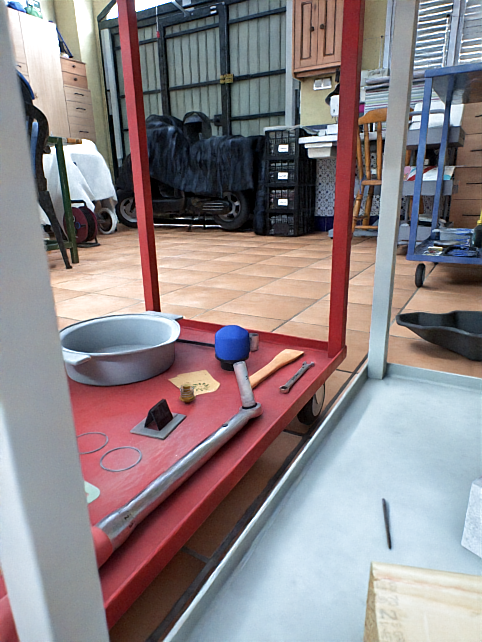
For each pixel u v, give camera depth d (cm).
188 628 29.7
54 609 15.6
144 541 38.3
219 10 406.1
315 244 315.5
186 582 48.5
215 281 201.0
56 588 15.6
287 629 30.4
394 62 55.3
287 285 189.7
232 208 402.3
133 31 79.8
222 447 51.7
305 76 354.6
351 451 50.4
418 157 161.8
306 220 372.9
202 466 48.3
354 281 194.5
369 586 25.4
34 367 13.5
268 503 39.6
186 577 49.1
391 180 59.4
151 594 47.2
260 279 203.0
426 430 54.3
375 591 23.1
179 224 499.9
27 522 14.1
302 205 361.2
